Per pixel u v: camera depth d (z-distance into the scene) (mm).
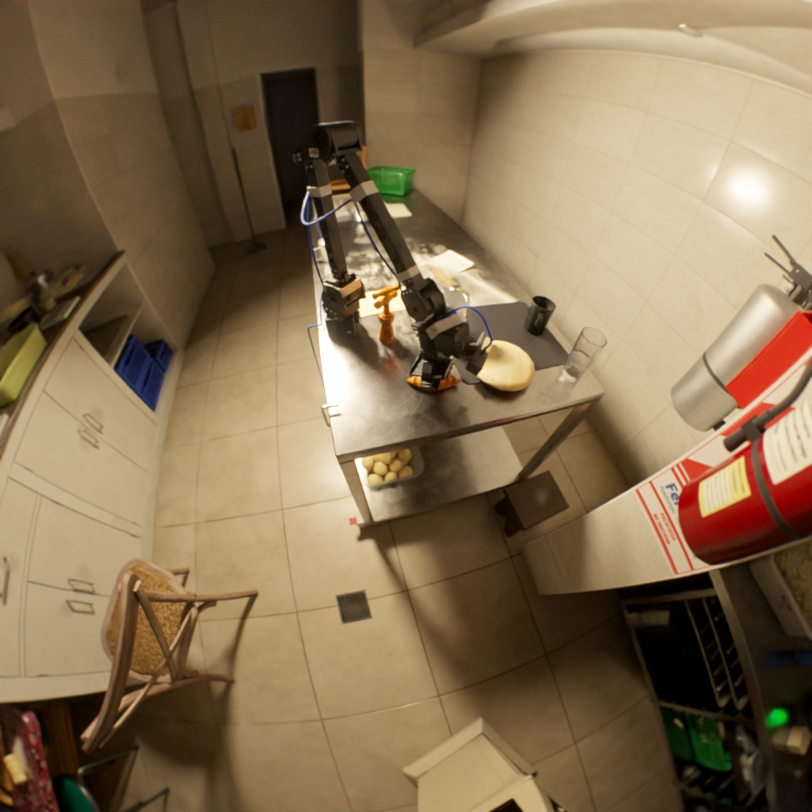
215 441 1620
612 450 1619
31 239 856
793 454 175
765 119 309
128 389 1306
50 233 911
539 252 1872
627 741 686
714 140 533
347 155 447
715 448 400
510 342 890
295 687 926
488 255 1239
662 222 937
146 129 1247
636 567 623
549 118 1263
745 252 626
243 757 681
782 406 213
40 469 649
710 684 571
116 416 1177
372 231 1359
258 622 1083
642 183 944
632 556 639
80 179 809
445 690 949
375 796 631
